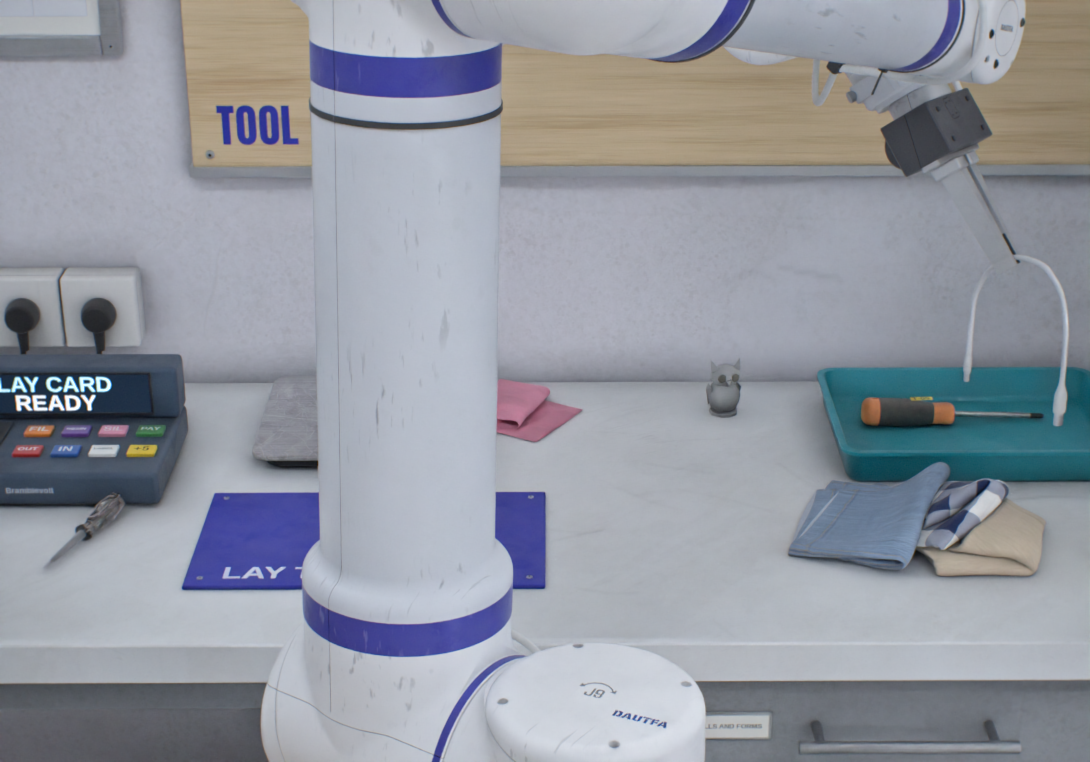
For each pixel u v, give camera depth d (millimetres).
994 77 1682
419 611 1410
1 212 2229
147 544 1931
